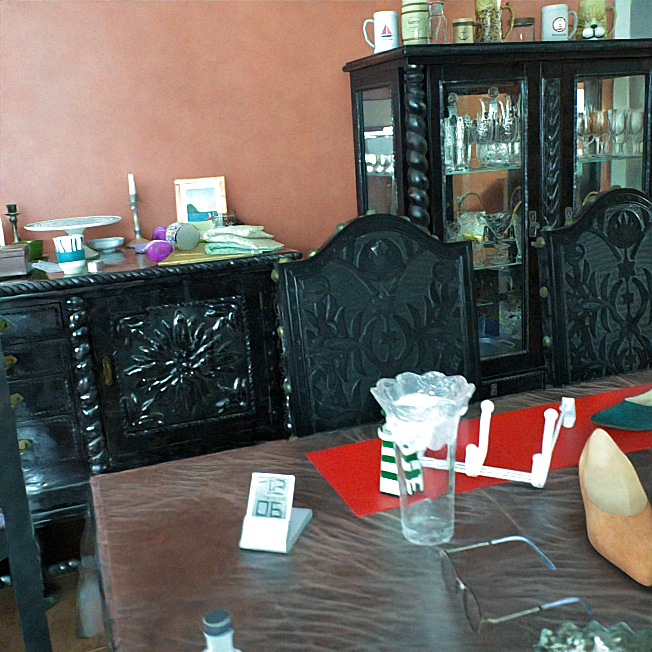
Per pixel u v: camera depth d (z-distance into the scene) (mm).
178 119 2739
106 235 2736
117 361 2207
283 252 2248
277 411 2409
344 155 2979
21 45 2522
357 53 2914
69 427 2200
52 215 2661
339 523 1039
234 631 825
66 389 2175
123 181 2718
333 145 2956
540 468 1070
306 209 2971
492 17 2711
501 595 857
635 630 784
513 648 769
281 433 2432
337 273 1533
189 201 2600
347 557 955
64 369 2162
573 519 1010
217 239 2245
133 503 1138
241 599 882
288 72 2839
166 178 2767
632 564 860
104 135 2666
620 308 1781
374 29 2662
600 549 917
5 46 2506
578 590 857
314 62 2865
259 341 2344
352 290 1546
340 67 2903
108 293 2156
